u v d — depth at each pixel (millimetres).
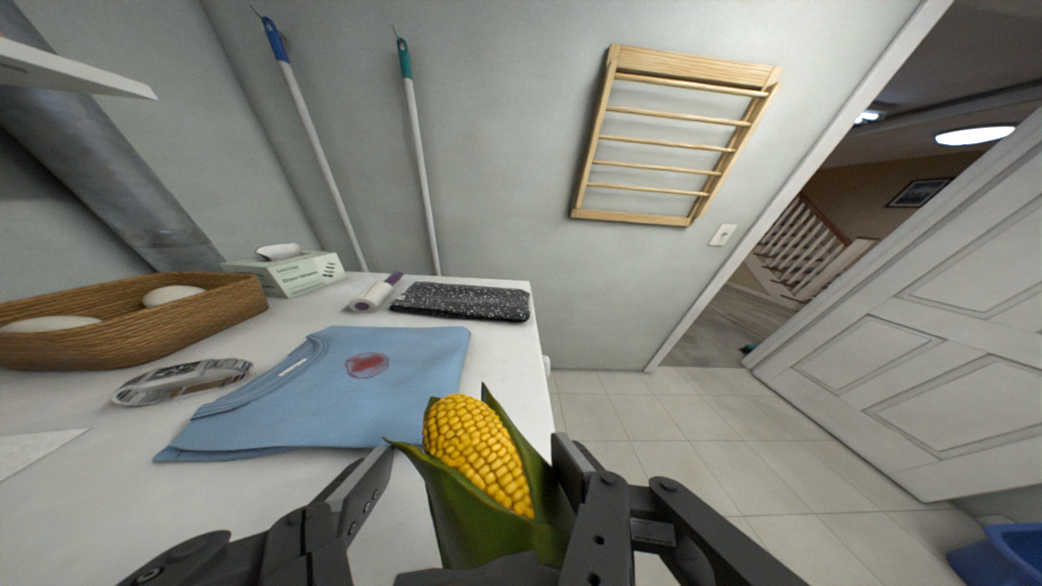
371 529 158
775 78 613
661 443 1058
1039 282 743
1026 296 761
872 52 602
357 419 217
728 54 595
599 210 841
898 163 2691
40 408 220
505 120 666
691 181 788
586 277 1031
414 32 554
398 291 554
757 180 793
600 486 73
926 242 957
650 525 66
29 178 351
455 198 799
